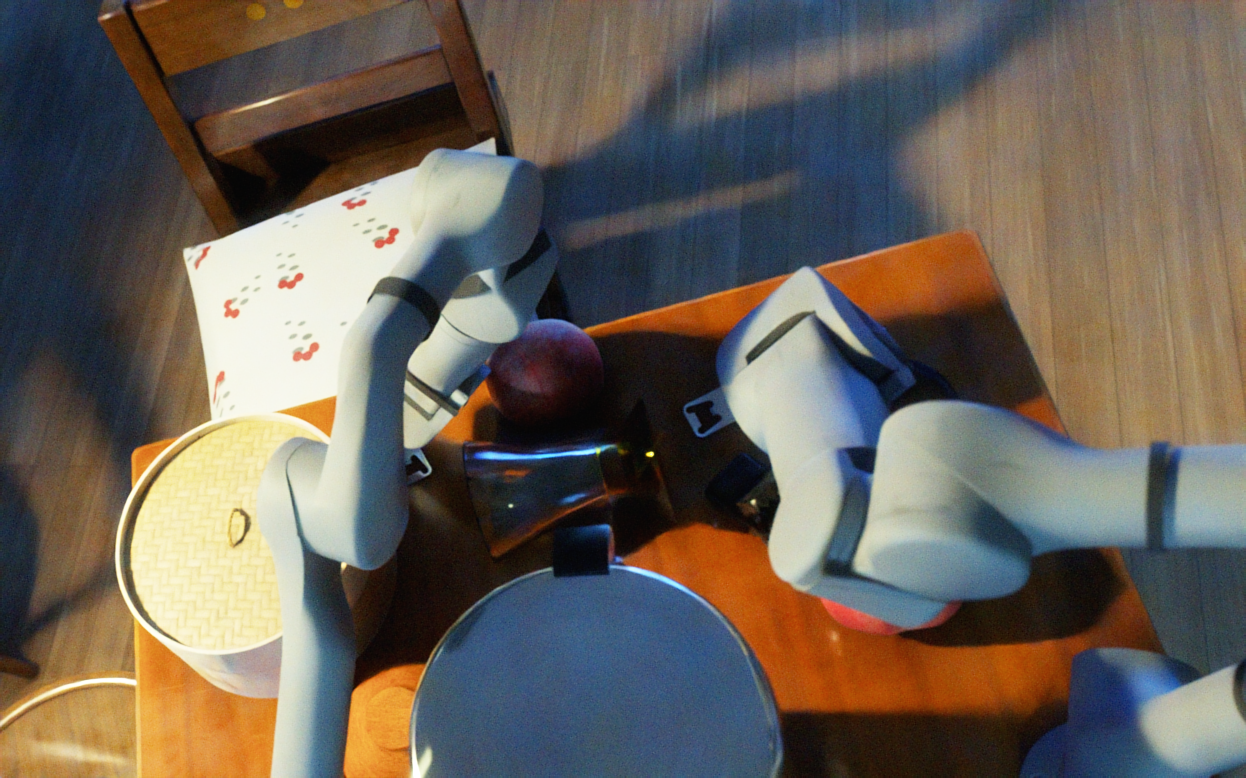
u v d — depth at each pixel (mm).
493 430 1227
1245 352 1732
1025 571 606
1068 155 1950
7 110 2888
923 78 2100
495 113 1667
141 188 2622
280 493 842
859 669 1014
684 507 1126
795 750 1004
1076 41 2034
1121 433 1740
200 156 1734
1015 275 1893
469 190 907
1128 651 833
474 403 1248
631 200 2190
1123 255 1850
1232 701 712
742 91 2213
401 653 1156
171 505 1195
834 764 989
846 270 1175
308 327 1556
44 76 2897
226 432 1215
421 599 1173
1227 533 556
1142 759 788
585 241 2185
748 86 2214
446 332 1022
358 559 827
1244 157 1854
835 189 2063
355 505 817
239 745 1170
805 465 722
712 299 1210
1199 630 1600
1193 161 1878
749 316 898
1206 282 1792
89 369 2445
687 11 2336
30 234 2675
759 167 2131
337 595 875
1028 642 981
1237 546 561
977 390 1083
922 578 629
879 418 748
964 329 1111
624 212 2184
